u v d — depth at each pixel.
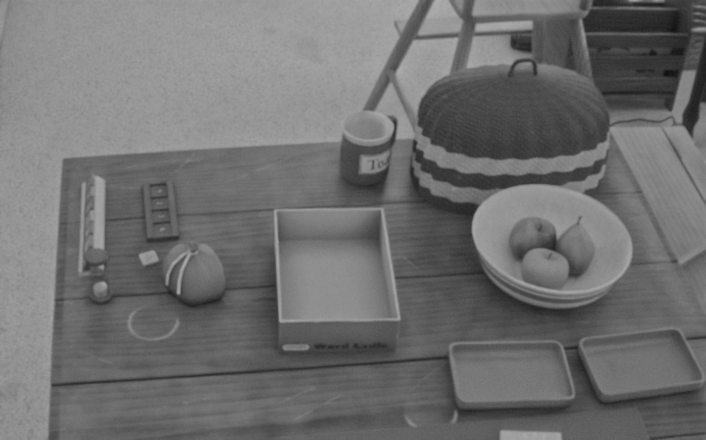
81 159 1.847
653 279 1.669
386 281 1.629
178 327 1.580
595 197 1.804
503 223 1.699
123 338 1.564
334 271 1.661
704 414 1.483
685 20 3.107
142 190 1.792
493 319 1.602
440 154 1.716
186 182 1.807
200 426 1.458
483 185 1.722
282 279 1.647
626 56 3.140
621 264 1.605
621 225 1.634
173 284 1.600
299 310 1.603
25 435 2.384
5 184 2.981
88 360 1.533
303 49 3.471
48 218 2.884
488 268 1.588
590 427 1.458
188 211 1.757
